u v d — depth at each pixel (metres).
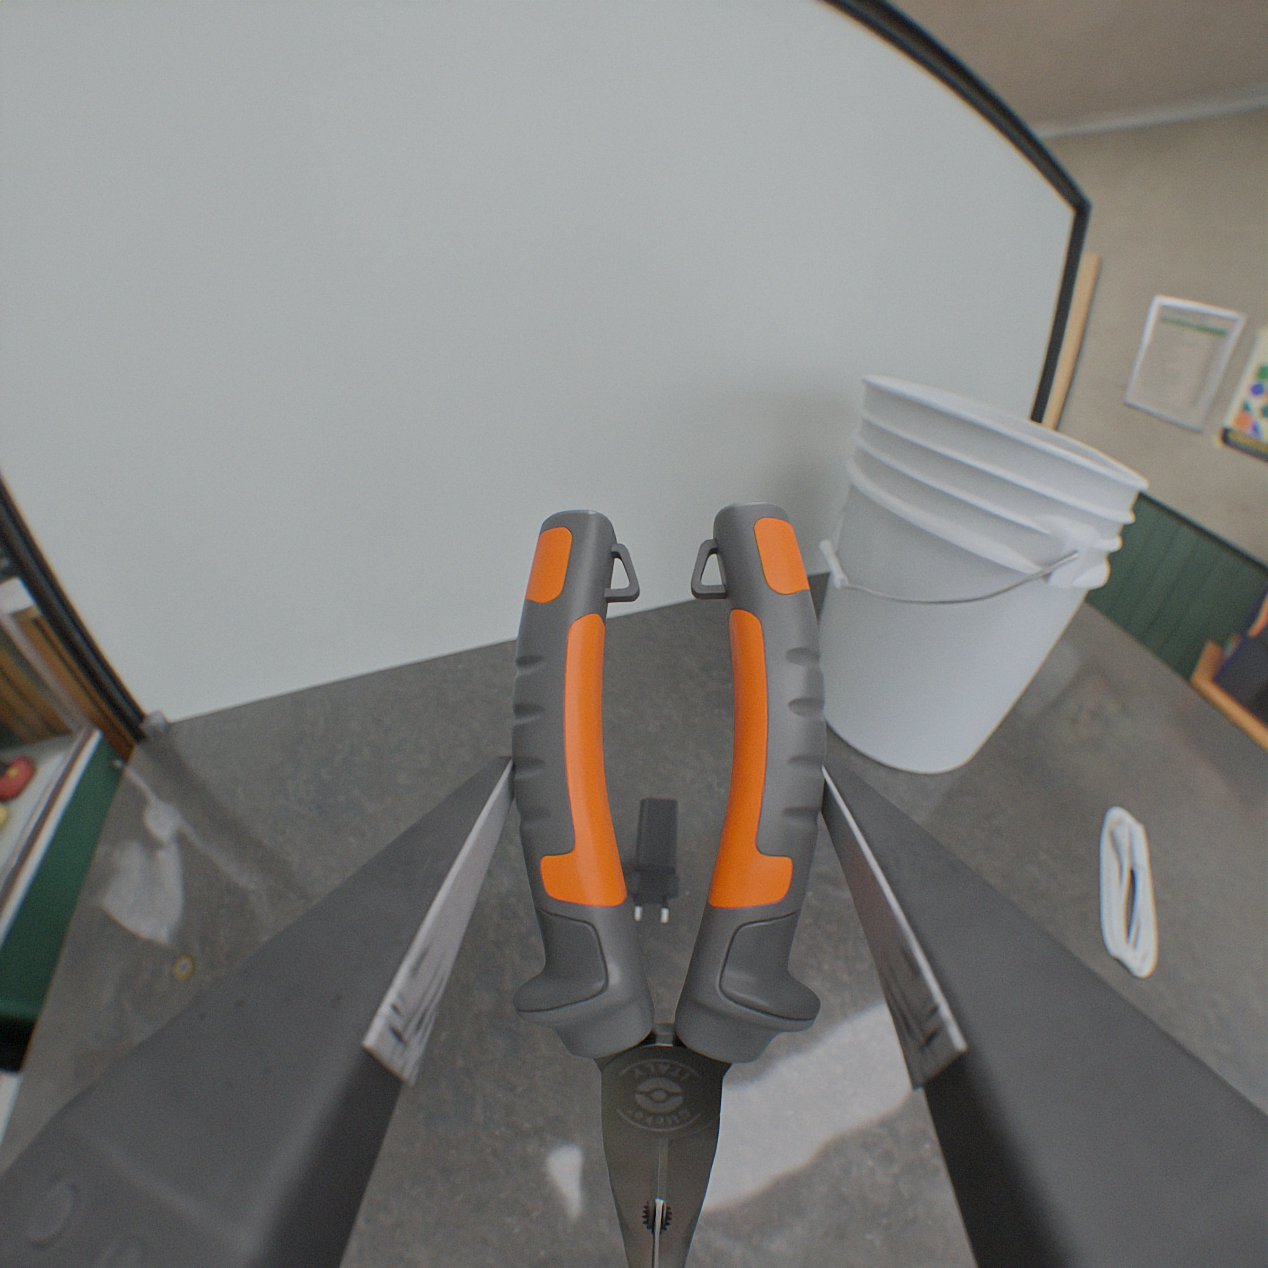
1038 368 0.702
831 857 0.380
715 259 0.412
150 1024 0.182
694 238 0.390
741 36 0.232
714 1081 0.065
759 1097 0.221
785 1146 0.188
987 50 0.550
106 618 0.341
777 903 0.074
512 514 0.521
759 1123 0.205
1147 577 1.140
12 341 0.152
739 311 0.462
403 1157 0.169
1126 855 0.306
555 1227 0.145
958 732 0.400
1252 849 0.269
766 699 0.087
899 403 0.306
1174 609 1.043
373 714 0.504
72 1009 0.160
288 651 0.493
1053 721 0.501
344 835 0.377
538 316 0.396
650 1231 0.051
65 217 0.130
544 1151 0.188
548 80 0.233
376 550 0.476
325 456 0.391
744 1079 0.233
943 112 0.315
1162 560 1.063
